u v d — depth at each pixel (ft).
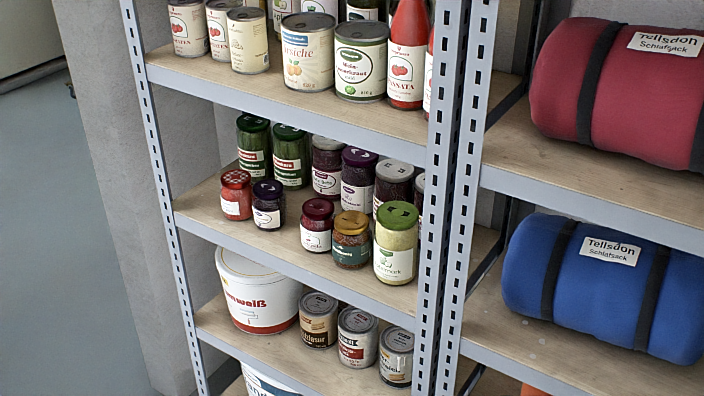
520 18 4.003
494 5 2.865
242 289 5.340
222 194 4.906
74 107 12.823
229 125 6.013
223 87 4.099
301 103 3.869
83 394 7.077
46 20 13.809
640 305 3.491
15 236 9.410
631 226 3.006
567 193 3.111
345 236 4.373
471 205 3.450
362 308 4.363
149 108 4.617
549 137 3.436
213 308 5.943
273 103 3.921
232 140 6.089
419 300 4.010
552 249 3.785
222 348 5.679
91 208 9.972
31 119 12.424
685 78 2.846
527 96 3.919
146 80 4.486
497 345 3.915
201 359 6.208
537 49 3.922
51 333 7.827
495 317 4.108
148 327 6.497
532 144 3.445
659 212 2.932
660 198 3.022
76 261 8.935
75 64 5.044
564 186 3.114
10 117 12.503
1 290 8.462
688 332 3.384
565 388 3.698
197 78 4.198
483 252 4.639
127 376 7.279
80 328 7.892
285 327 5.686
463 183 3.411
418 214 4.168
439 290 3.925
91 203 10.083
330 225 4.553
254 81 4.133
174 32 4.402
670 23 3.568
